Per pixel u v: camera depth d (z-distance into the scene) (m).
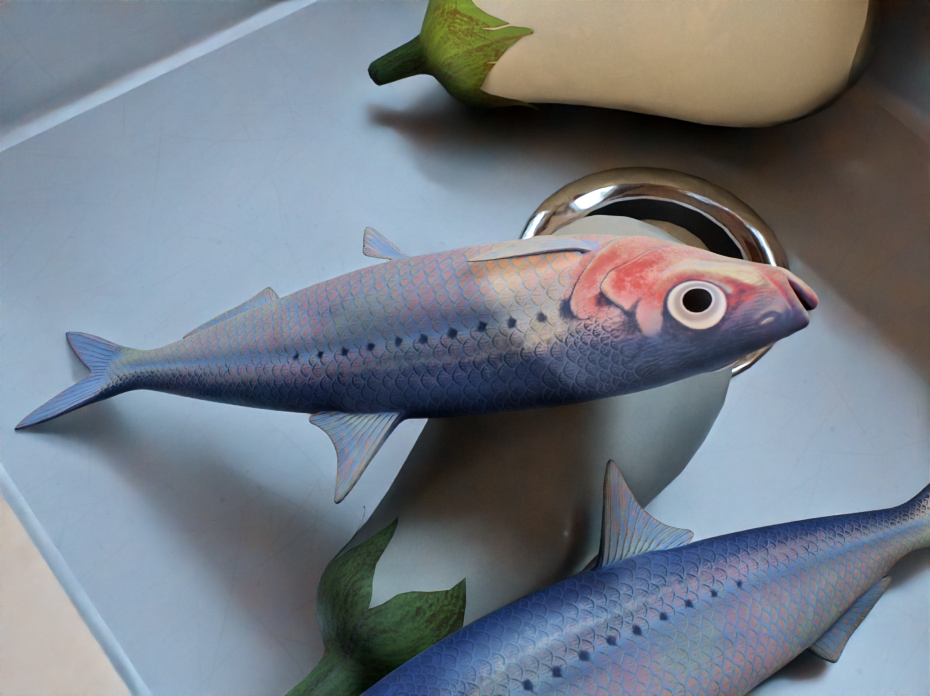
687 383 0.372
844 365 0.452
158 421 0.433
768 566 0.369
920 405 0.444
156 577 0.403
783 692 0.389
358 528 0.374
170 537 0.411
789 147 0.505
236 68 0.519
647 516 0.362
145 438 0.429
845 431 0.438
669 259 0.325
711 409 0.384
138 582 0.402
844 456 0.433
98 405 0.435
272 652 0.391
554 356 0.327
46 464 0.423
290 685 0.386
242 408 0.436
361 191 0.487
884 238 0.482
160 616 0.397
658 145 0.503
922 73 0.503
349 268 0.468
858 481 0.428
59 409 0.424
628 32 0.460
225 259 0.469
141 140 0.498
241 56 0.523
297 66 0.521
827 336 0.458
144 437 0.429
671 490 0.424
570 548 0.366
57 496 0.417
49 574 0.177
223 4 0.521
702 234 0.480
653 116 0.511
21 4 0.465
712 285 0.316
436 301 0.349
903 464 0.432
